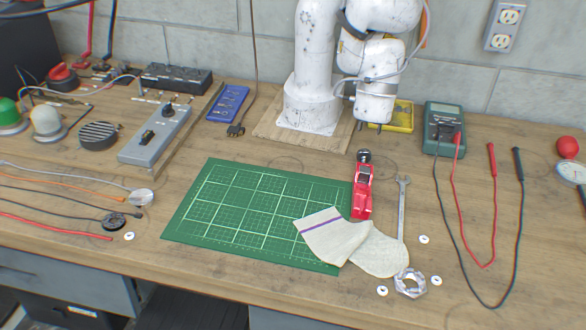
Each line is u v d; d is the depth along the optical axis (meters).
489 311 0.650
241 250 0.721
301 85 0.924
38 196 0.807
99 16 1.161
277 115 1.010
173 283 0.719
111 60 1.213
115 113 0.991
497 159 0.924
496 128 1.010
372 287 0.676
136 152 0.856
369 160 0.887
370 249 0.728
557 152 0.947
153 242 0.732
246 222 0.768
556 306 0.659
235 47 1.119
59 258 0.757
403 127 0.998
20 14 0.878
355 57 0.789
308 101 0.919
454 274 0.699
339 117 1.002
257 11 1.045
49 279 0.873
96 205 0.793
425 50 1.008
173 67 1.088
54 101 1.019
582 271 0.709
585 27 0.899
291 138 0.945
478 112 1.073
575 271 0.709
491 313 0.647
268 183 0.845
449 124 0.930
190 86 1.042
